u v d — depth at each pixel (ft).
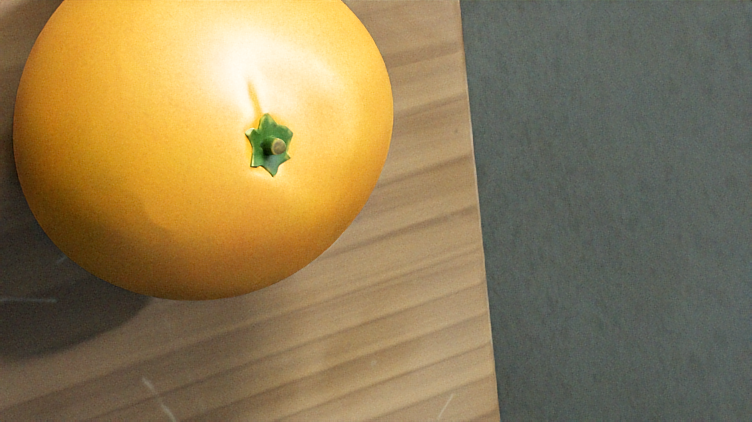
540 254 1.628
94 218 0.685
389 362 0.926
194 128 0.664
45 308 0.818
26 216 0.803
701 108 1.352
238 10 0.683
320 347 0.902
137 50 0.674
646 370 1.517
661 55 1.380
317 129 0.685
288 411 0.901
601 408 1.601
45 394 0.829
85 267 0.722
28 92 0.706
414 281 0.922
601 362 1.580
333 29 0.702
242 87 0.669
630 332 1.524
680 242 1.422
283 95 0.678
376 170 0.723
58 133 0.685
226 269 0.698
